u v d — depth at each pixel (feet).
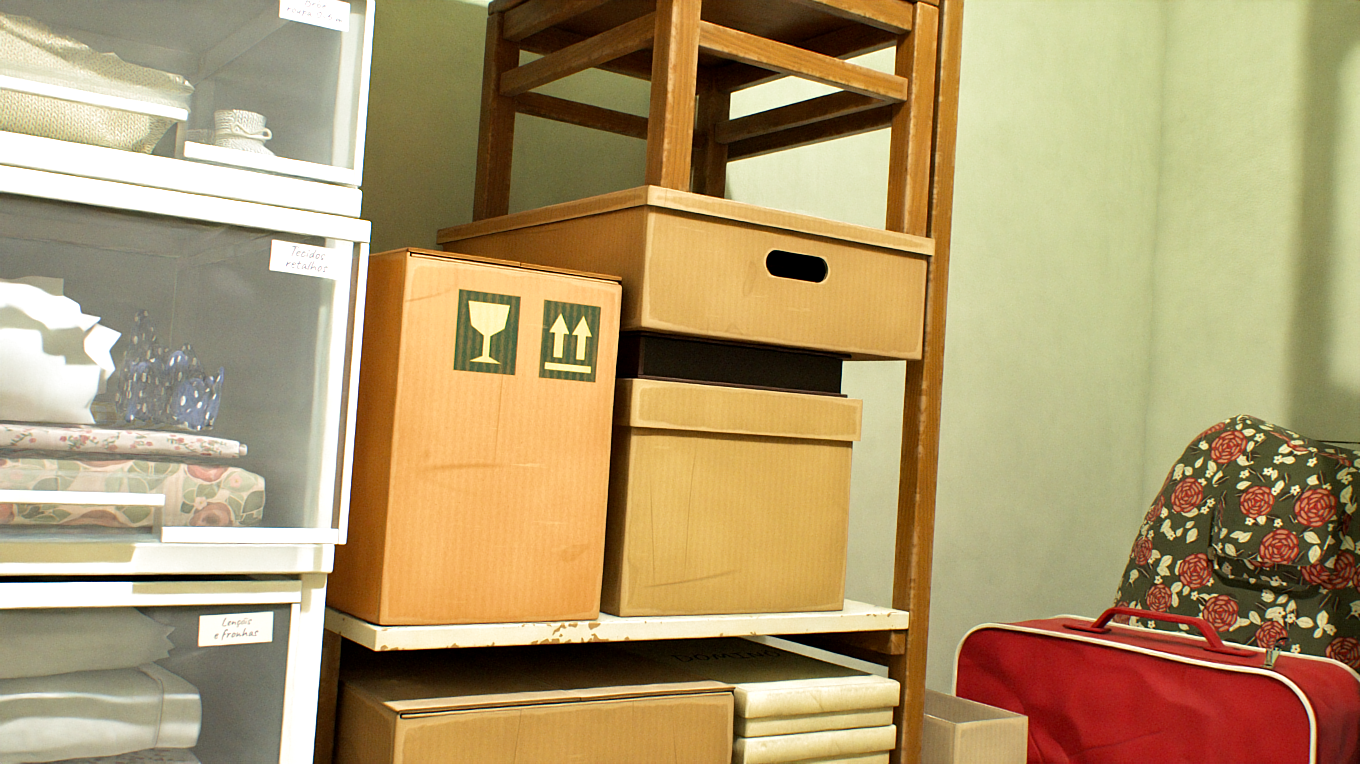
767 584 4.298
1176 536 6.579
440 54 5.557
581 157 5.944
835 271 4.362
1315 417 7.350
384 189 5.417
